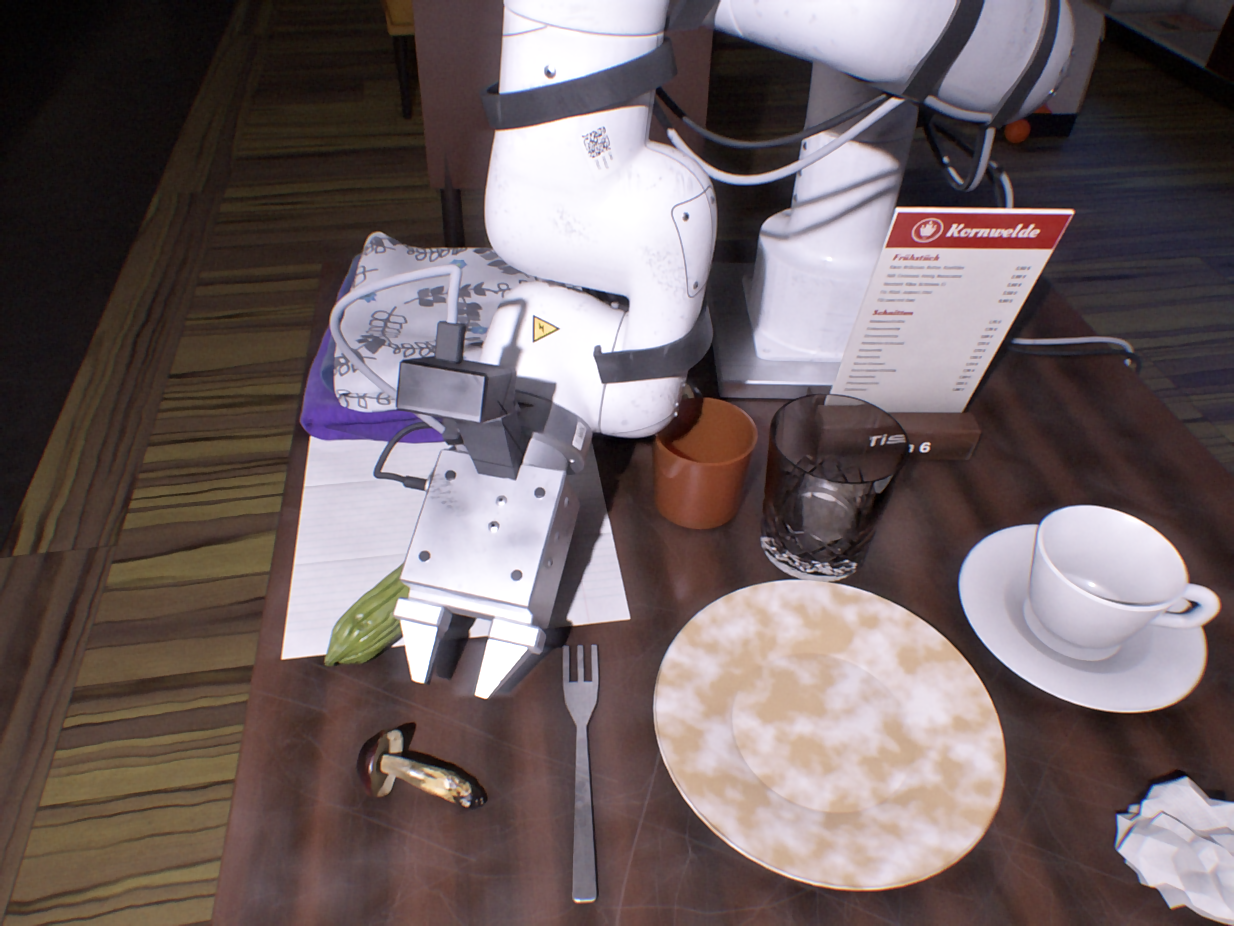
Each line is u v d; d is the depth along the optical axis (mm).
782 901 439
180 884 1160
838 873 433
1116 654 545
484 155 1360
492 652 484
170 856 1186
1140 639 550
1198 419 1924
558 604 570
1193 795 449
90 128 2876
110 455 1753
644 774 487
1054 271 2368
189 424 1826
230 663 1410
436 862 449
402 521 620
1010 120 558
